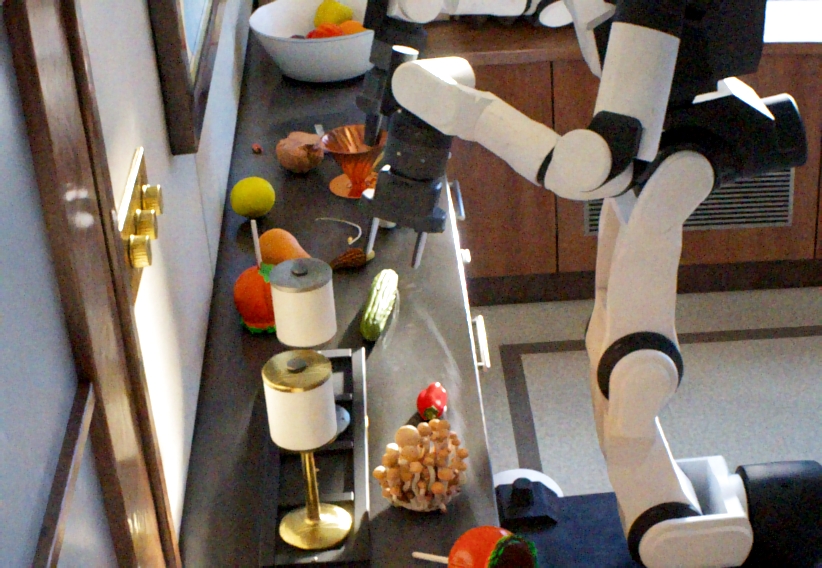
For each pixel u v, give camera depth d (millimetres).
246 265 2268
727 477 2500
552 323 3630
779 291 3630
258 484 1809
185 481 1805
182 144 1856
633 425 2307
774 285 3637
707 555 2458
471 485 1754
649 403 2282
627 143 1753
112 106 1480
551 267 3625
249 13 3179
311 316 1746
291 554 1668
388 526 1712
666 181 2073
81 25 1056
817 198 3452
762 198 3462
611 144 1765
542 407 3342
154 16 1757
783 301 3589
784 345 3426
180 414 1802
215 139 2364
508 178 3493
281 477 1801
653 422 2314
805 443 3102
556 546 2650
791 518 2445
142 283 1594
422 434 1699
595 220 3537
